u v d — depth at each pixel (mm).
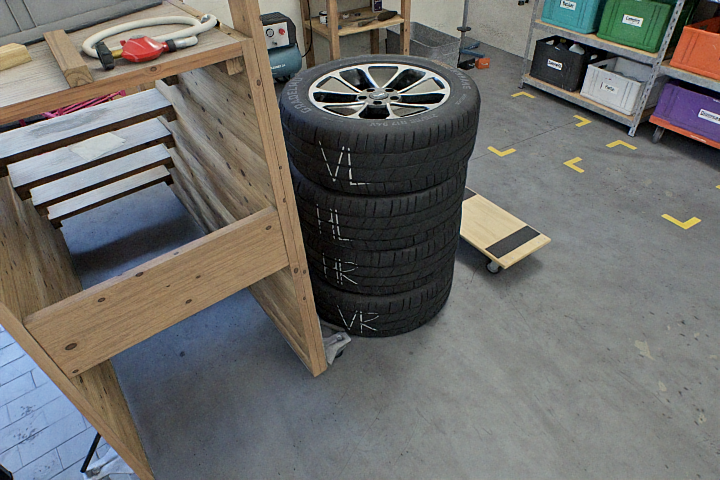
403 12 3640
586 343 1804
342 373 1740
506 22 4234
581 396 1634
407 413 1608
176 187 2442
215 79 1132
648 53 2790
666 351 1763
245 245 1173
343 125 1311
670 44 2817
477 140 3066
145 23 1007
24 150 1448
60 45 853
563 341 1815
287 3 3657
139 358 1826
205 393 1697
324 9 3836
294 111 1403
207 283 1162
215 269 1155
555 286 2040
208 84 1193
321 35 3572
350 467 1475
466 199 2350
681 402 1603
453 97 1435
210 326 1937
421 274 1682
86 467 1380
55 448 1558
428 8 4338
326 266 1701
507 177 2716
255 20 899
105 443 1565
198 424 1605
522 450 1496
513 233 2130
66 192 1971
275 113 1030
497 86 3732
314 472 1467
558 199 2532
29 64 874
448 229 1672
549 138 3052
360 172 1357
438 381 1700
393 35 4085
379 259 1595
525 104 3458
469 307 1965
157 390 1713
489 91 3662
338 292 1756
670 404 1599
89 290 1000
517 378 1697
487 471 1450
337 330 1724
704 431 1522
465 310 1954
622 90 3019
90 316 1013
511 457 1481
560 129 3141
